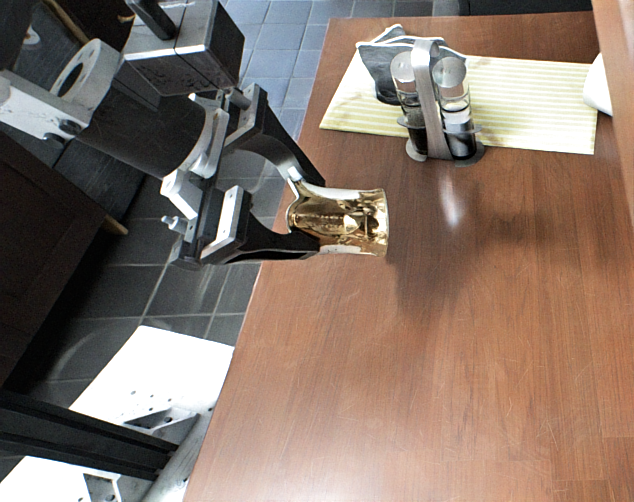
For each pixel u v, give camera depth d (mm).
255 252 351
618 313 493
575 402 445
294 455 426
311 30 2362
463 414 441
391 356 474
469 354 473
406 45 714
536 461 418
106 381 930
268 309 505
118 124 280
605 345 475
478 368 465
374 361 471
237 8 2448
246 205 320
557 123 646
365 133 645
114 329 1531
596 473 412
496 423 436
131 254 1680
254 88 363
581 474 412
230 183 1848
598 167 604
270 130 375
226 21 271
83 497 817
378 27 770
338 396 453
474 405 445
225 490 414
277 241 345
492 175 601
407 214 570
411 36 732
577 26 762
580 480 409
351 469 419
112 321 1546
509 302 503
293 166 394
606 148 622
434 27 769
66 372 1461
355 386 458
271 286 520
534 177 598
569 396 448
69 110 263
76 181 1587
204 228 304
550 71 703
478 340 481
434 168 610
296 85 2151
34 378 1454
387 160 618
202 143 308
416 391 454
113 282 1621
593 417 437
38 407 635
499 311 498
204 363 943
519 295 508
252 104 356
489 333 485
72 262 1513
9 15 245
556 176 598
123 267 1652
